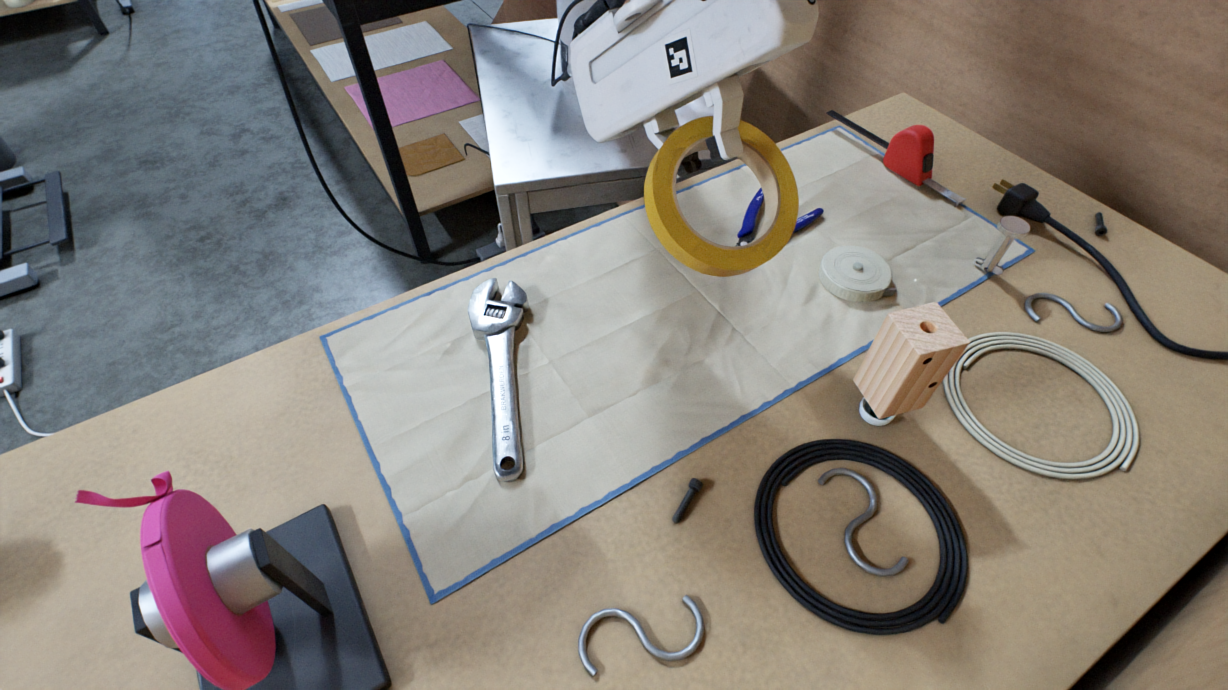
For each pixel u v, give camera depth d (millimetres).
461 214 2069
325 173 2215
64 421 1562
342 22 1345
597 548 435
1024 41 825
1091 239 637
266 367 537
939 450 483
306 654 382
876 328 561
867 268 589
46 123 2426
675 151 409
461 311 576
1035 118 854
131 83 2618
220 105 2505
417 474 471
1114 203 815
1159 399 513
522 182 777
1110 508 453
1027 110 859
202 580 305
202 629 282
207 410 509
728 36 353
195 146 2323
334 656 381
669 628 402
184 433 495
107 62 2733
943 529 440
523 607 410
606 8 437
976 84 903
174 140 2349
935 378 439
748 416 503
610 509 453
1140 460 477
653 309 576
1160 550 433
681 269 609
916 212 664
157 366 1671
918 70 971
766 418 502
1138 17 714
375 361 539
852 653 392
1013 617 405
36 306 1811
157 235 2007
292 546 425
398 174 1662
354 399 514
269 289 1852
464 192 1885
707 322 566
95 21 2846
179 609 278
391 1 1373
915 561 429
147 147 2320
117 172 2222
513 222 830
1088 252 611
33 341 1728
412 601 413
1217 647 329
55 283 1871
